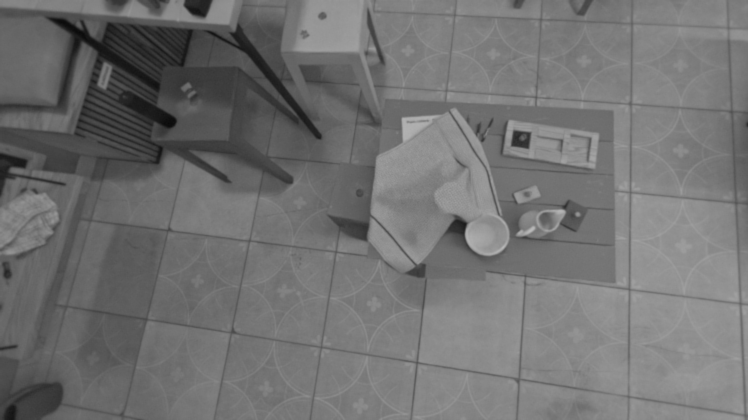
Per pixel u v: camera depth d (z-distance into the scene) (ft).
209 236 4.491
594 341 3.850
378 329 4.081
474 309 4.027
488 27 4.674
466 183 2.351
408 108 2.730
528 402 3.796
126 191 4.715
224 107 3.141
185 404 4.124
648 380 3.731
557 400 3.774
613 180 2.485
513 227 2.488
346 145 4.545
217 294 4.335
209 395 4.118
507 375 3.871
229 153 4.682
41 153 4.146
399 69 4.676
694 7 4.457
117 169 4.791
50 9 2.280
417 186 2.463
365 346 4.059
